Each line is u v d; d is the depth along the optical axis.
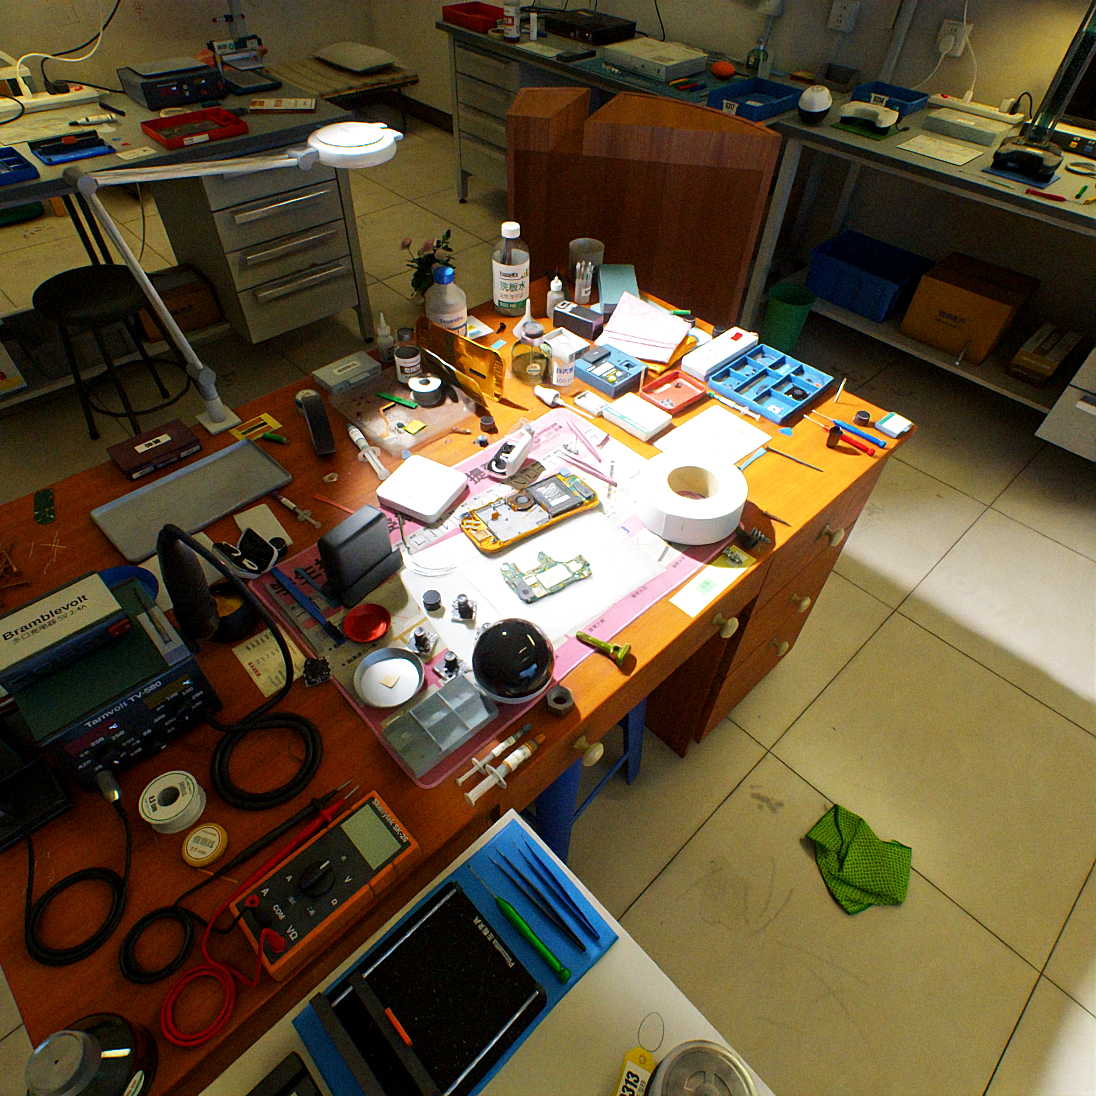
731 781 1.574
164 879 0.698
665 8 2.996
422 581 0.962
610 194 1.784
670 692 1.498
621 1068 0.609
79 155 1.831
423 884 0.845
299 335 2.744
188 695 0.765
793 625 1.549
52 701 0.699
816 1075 1.224
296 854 0.687
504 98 3.034
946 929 1.387
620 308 1.394
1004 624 1.903
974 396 2.622
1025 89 2.286
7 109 2.003
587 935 0.675
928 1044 1.261
